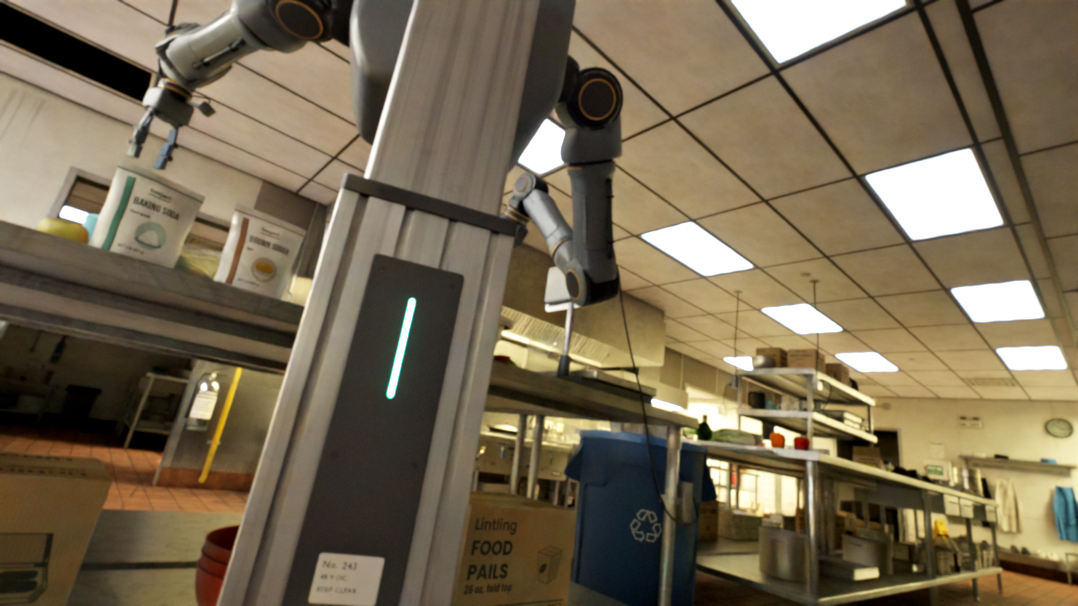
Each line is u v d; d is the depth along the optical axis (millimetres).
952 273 4445
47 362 7561
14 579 800
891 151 3032
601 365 7284
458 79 512
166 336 1744
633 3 2324
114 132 4038
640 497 2387
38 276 988
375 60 601
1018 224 3563
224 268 1000
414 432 400
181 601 1180
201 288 845
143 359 8319
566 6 725
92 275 922
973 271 4349
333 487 371
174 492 3789
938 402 9319
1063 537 7650
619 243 4893
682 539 2387
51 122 3794
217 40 788
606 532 2399
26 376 7395
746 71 2610
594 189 863
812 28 2321
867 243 4158
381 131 470
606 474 2472
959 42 2266
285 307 929
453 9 531
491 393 1668
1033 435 8267
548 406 1828
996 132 2757
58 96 3840
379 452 387
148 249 924
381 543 373
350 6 690
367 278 417
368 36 606
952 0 2085
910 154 3033
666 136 3215
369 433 388
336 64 3030
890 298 5188
